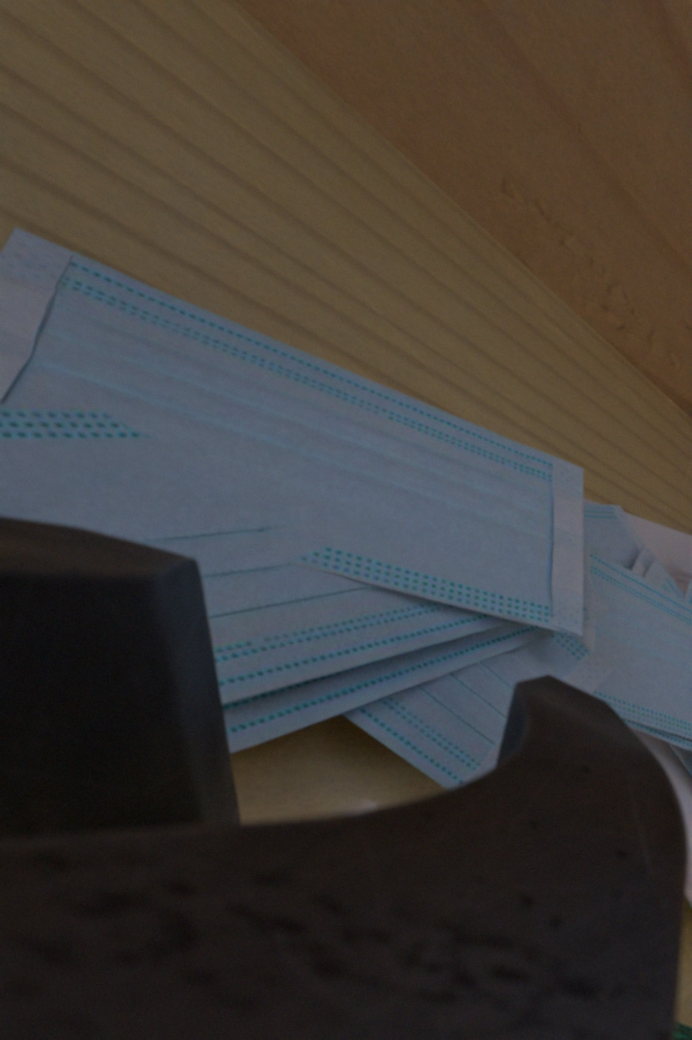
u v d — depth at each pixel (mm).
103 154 178
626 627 241
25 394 125
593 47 310
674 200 393
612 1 297
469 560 173
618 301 444
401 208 301
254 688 133
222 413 146
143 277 173
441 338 285
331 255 243
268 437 151
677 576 380
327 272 237
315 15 268
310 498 153
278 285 214
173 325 148
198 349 150
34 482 120
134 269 171
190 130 208
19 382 125
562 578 187
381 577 156
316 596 147
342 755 166
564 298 427
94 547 56
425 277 294
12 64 166
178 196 194
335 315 232
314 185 252
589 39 307
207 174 207
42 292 133
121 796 60
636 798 57
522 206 365
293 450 153
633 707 235
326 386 166
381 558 158
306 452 155
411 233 299
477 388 293
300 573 145
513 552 181
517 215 369
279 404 155
